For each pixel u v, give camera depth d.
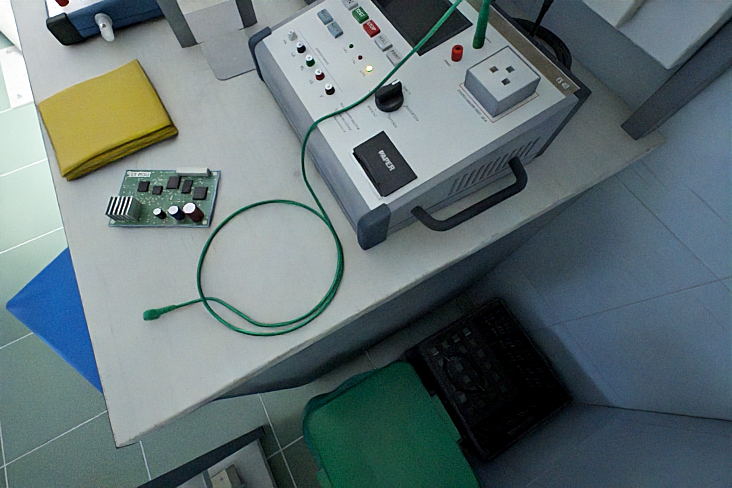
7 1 1.444
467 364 1.170
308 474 1.050
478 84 0.323
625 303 0.639
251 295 0.357
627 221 0.558
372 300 0.357
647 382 0.681
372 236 0.342
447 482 0.667
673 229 0.498
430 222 0.336
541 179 0.419
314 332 0.343
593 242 0.641
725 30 0.324
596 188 0.582
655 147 0.446
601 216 0.599
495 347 1.150
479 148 0.326
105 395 0.319
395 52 0.371
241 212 0.396
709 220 0.451
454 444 0.703
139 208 0.389
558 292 0.801
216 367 0.329
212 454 0.723
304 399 1.133
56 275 0.934
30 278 1.285
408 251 0.379
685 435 0.584
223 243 0.380
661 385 0.652
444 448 0.694
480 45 0.355
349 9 0.405
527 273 0.879
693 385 0.589
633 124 0.436
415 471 0.671
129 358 0.331
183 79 0.478
